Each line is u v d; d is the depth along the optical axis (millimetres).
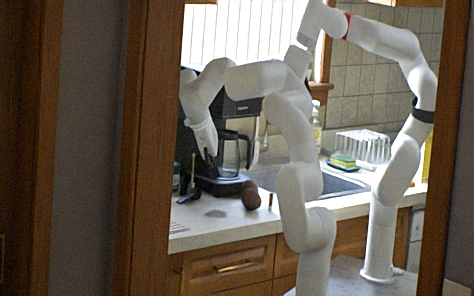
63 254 3042
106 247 3146
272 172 4775
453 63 2336
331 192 4772
